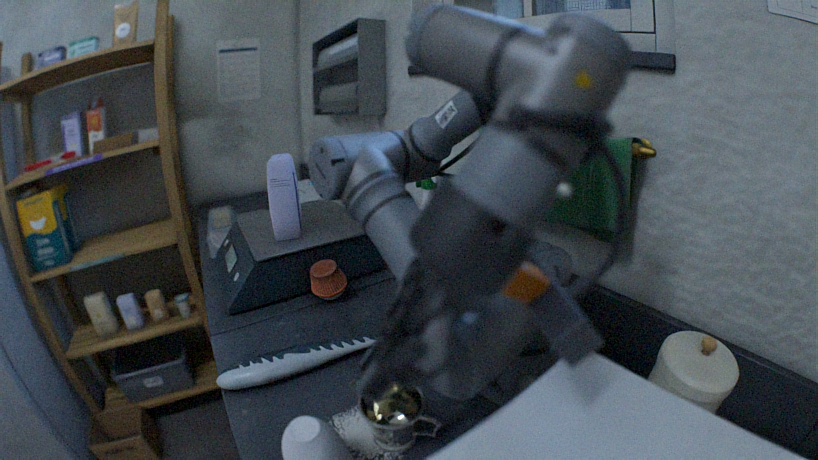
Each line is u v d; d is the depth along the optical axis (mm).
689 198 347
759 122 242
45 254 669
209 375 1273
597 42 152
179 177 1186
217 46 1160
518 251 186
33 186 672
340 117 1139
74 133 770
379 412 371
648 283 419
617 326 452
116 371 977
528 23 540
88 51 614
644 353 416
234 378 398
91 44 612
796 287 224
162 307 1061
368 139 379
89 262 782
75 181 903
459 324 275
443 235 187
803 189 206
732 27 230
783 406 212
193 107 1190
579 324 171
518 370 390
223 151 1340
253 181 1473
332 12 1040
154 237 1002
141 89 1007
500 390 405
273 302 636
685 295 371
